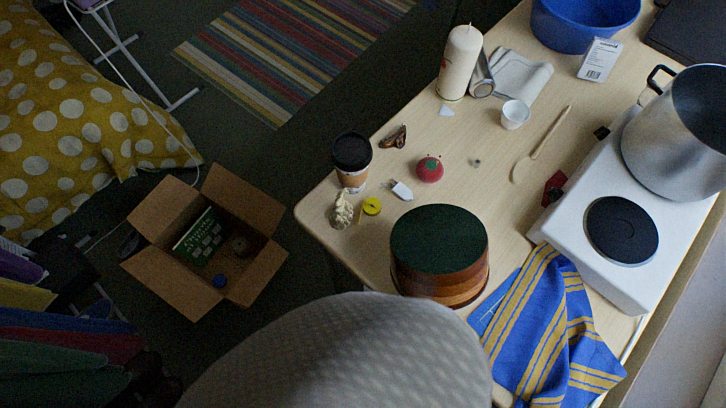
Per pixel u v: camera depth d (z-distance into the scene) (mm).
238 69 2233
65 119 1447
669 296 912
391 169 942
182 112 2106
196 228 1530
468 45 856
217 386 352
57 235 1798
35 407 766
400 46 2334
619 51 992
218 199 1579
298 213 889
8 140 1374
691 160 718
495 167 949
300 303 1687
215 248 1744
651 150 782
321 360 304
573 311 796
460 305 710
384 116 2113
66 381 768
